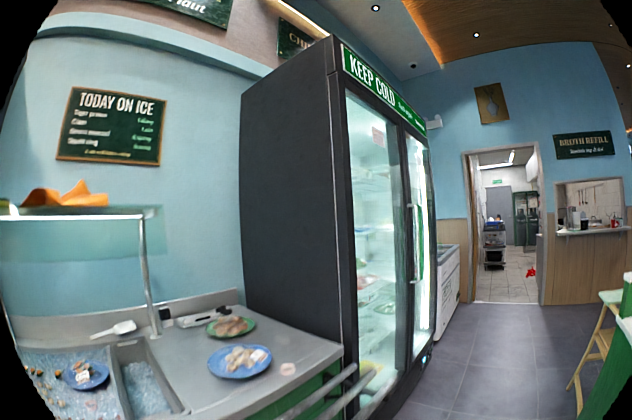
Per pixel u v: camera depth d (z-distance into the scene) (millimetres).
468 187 2870
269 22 1390
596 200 2537
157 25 759
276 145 980
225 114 1157
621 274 1422
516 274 3679
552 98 2055
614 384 206
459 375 1428
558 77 1938
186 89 976
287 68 946
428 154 1655
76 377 304
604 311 682
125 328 663
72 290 549
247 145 1130
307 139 863
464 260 2902
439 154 3134
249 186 1111
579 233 1828
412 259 1216
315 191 838
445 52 2695
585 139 1803
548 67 2006
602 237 1687
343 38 2175
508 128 2502
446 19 2068
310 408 583
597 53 1497
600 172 1706
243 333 789
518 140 2430
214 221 1094
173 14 854
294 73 916
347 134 794
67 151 553
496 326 2042
